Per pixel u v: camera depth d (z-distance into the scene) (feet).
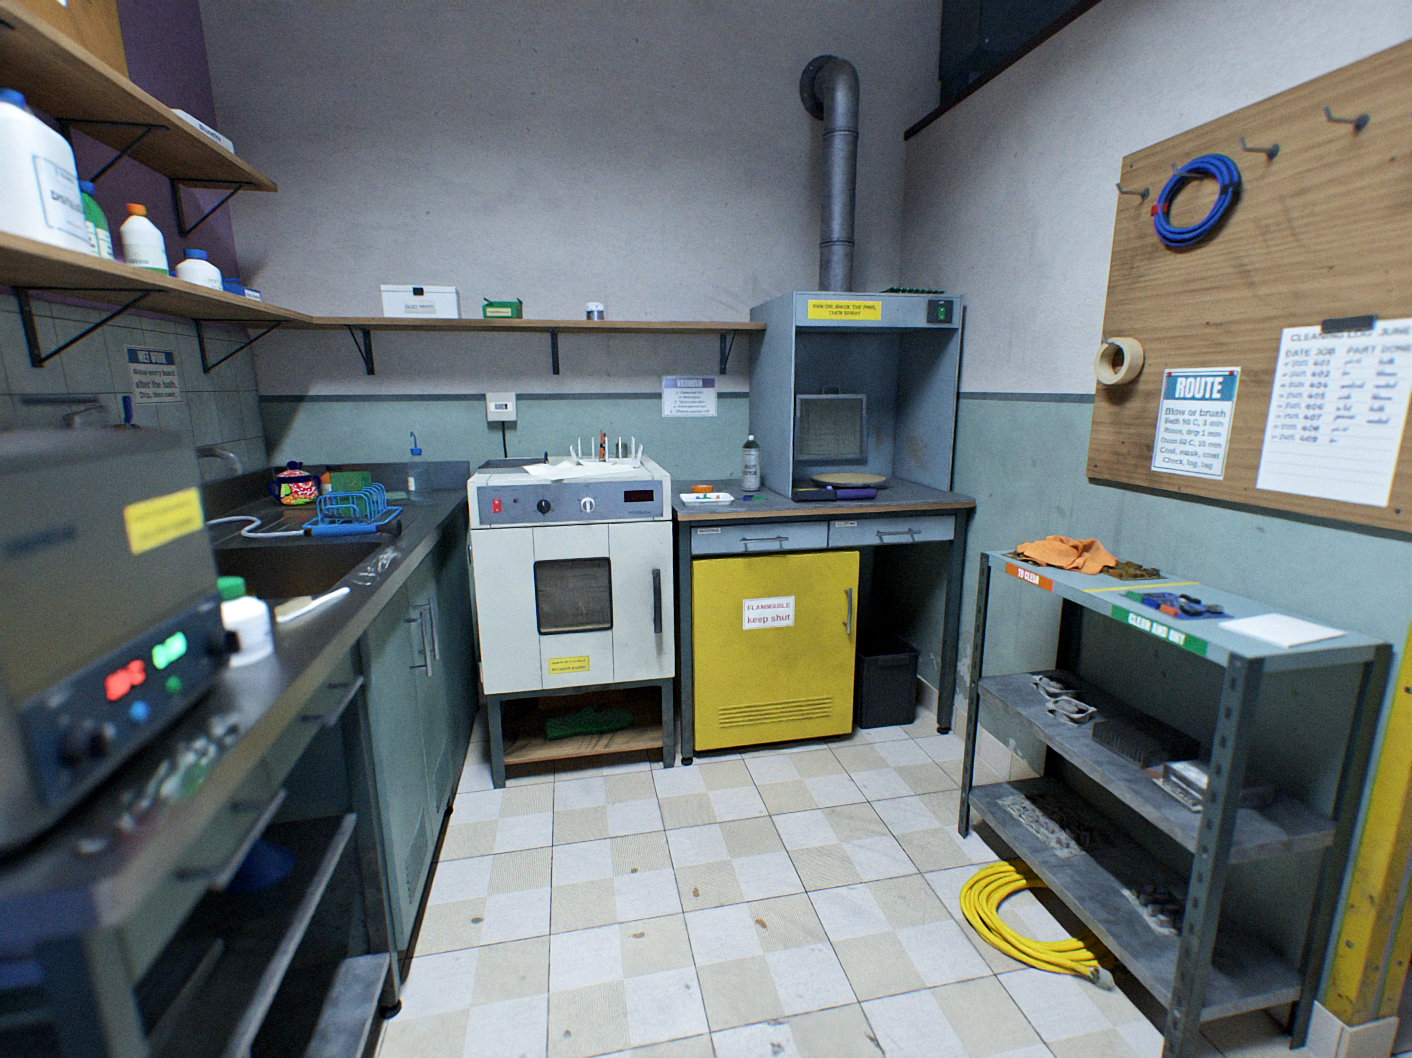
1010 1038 4.172
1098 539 5.548
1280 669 3.439
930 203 7.784
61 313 4.516
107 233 4.492
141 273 3.931
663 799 6.586
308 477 6.929
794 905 5.239
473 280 7.577
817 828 6.145
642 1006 4.396
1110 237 5.279
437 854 5.831
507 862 5.728
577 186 7.597
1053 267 5.901
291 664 2.938
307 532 5.439
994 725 7.069
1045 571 4.924
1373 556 3.654
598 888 5.427
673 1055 4.075
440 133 7.215
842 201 7.616
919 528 7.171
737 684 7.119
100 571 2.012
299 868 3.544
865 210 8.324
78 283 4.033
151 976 2.764
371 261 7.330
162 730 2.380
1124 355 4.959
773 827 6.161
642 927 5.035
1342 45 3.683
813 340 8.144
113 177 5.161
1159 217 4.683
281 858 3.528
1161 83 4.777
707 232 7.991
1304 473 3.923
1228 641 3.579
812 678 7.292
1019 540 6.527
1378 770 3.676
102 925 1.644
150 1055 2.490
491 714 6.601
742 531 6.764
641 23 7.393
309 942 4.227
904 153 8.278
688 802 6.536
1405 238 3.408
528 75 7.273
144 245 4.695
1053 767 6.152
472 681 7.946
